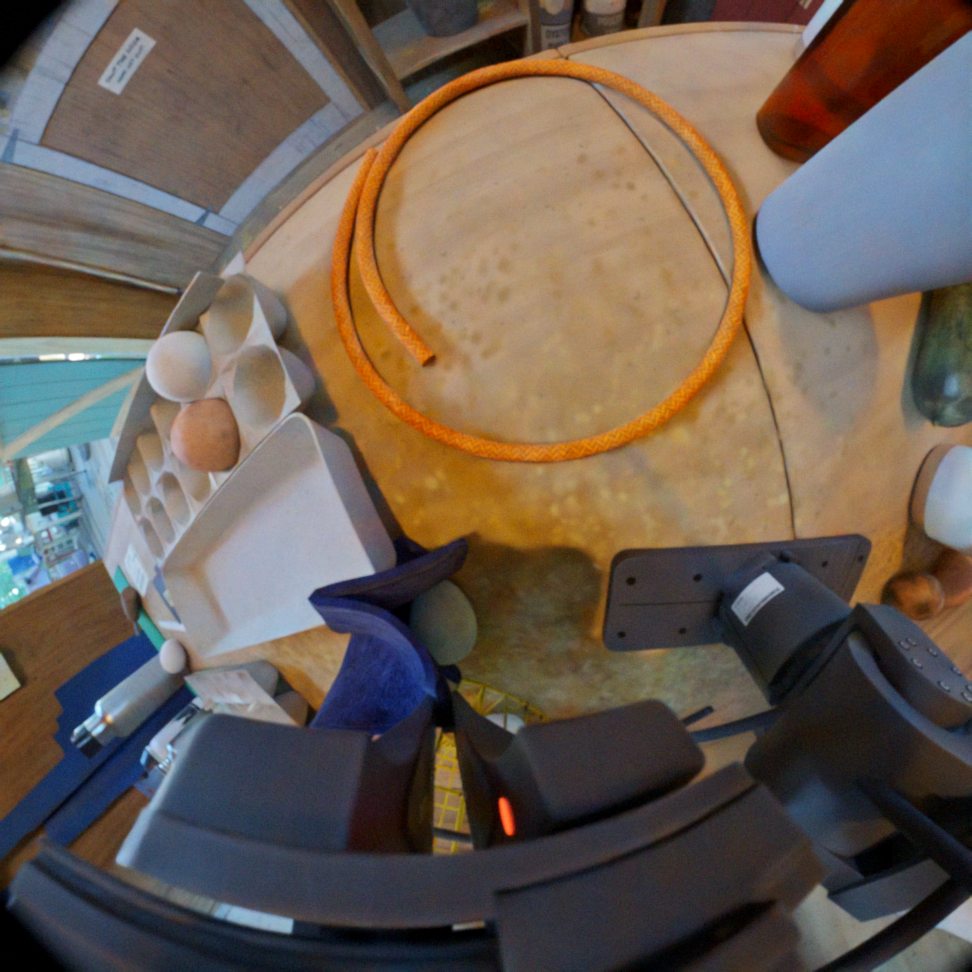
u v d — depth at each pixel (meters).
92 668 0.277
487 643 0.184
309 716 0.264
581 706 0.197
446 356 0.137
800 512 0.138
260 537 0.176
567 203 0.109
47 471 1.294
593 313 0.124
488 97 0.090
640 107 0.084
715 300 0.114
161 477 0.145
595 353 0.129
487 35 0.355
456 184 0.109
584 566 0.161
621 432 0.130
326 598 0.093
